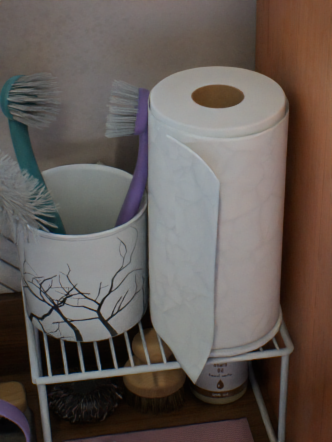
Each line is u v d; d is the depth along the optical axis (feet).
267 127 3.166
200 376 4.003
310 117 3.143
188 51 3.702
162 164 3.241
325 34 2.916
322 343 3.263
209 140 3.115
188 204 3.223
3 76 3.631
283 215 3.440
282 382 3.625
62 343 3.563
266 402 4.071
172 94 3.263
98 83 3.703
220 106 3.351
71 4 3.547
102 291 3.457
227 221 3.255
